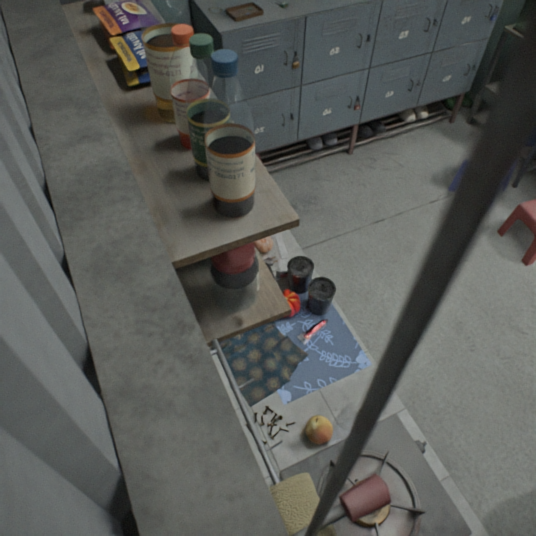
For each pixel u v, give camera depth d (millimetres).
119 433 392
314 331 1465
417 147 3323
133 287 483
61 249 508
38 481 254
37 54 756
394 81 2905
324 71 2619
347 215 2909
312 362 1420
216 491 366
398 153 3280
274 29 2305
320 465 1167
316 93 2706
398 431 1221
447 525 1091
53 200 557
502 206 2978
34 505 174
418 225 2867
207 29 2363
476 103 3363
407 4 2535
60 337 404
